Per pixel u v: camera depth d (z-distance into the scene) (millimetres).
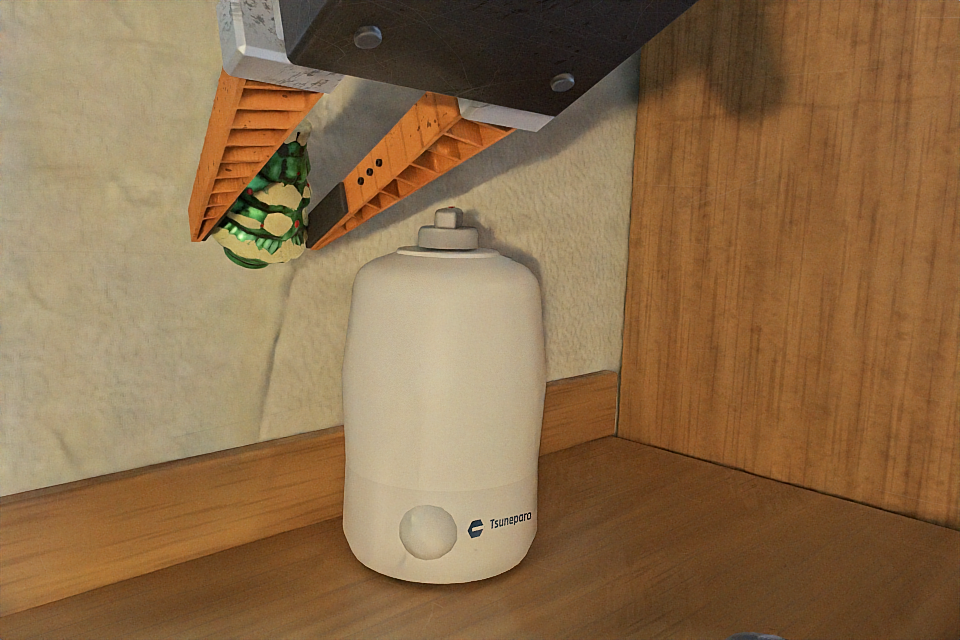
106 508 321
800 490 459
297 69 213
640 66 517
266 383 377
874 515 427
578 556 368
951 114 404
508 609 320
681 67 499
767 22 461
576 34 210
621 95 526
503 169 463
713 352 501
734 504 435
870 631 314
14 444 307
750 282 481
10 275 299
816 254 454
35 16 293
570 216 507
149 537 335
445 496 324
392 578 342
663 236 517
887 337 433
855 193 437
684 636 305
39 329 308
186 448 354
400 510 327
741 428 493
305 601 321
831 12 438
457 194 442
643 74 516
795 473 473
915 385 426
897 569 367
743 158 477
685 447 519
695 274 504
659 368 527
